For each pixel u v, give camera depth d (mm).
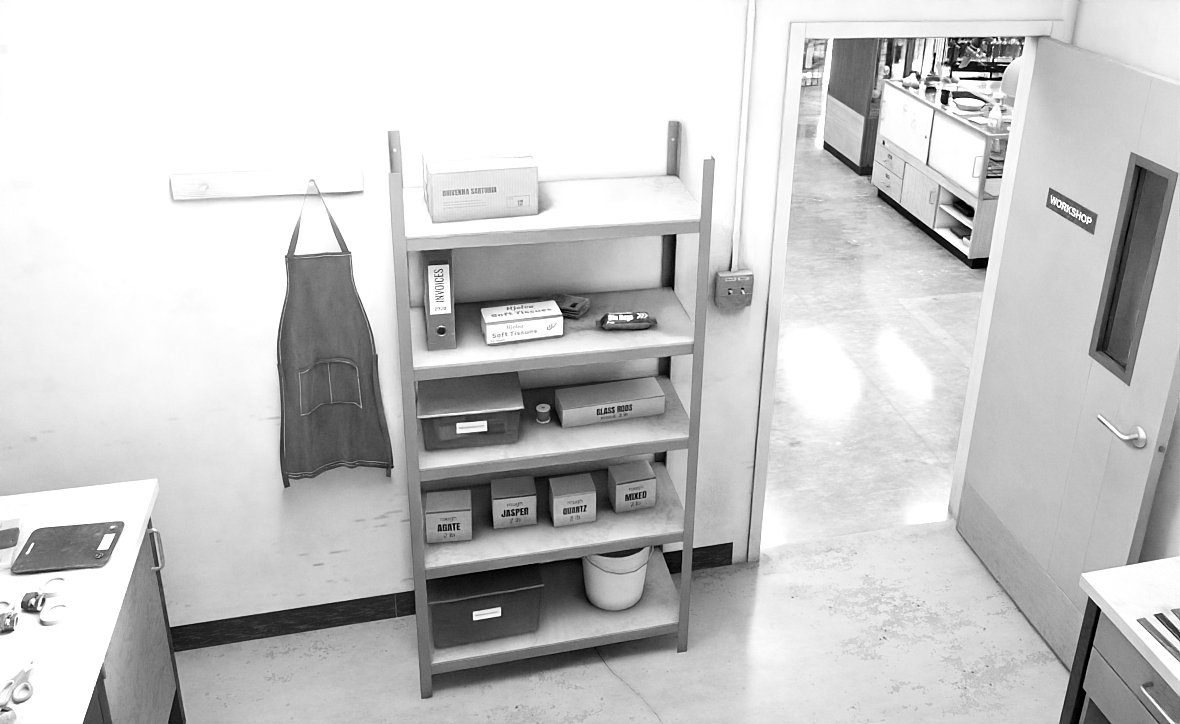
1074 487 3428
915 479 4541
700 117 3265
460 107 3043
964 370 5491
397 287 2768
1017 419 3730
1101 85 3183
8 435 3025
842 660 3529
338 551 3471
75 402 3044
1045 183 3488
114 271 2939
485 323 2991
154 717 2805
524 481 3349
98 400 3061
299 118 2928
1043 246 3519
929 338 5822
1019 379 3703
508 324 2997
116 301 2971
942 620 3731
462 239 2773
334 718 3210
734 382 3668
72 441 3084
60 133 2771
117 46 2733
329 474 3358
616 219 2909
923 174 7238
